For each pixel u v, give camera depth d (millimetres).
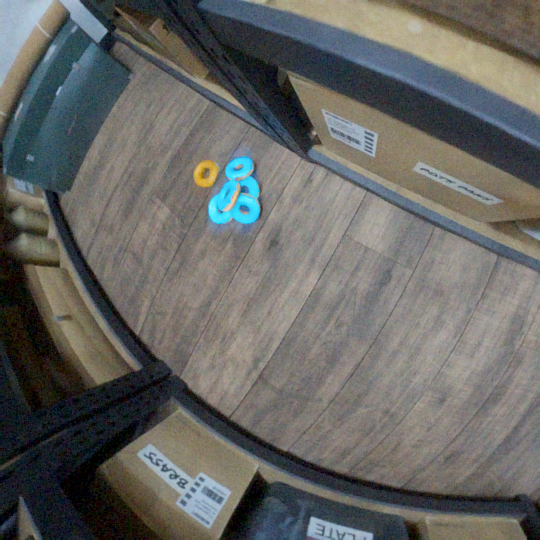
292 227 681
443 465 293
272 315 582
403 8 171
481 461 269
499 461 248
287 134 526
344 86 193
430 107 155
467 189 376
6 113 439
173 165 781
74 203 740
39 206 614
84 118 778
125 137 848
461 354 495
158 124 855
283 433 404
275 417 434
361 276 616
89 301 482
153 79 955
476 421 374
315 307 588
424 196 578
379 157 469
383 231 660
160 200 733
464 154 280
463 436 351
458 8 148
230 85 405
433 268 608
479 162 276
